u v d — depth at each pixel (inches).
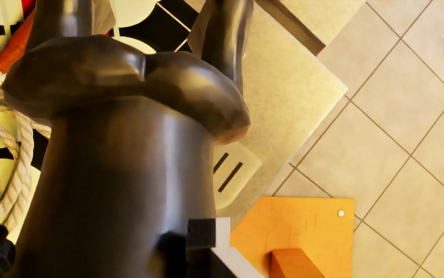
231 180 19.94
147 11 18.48
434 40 59.50
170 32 18.88
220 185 19.84
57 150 6.04
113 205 5.73
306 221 53.03
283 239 51.99
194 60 6.48
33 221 5.67
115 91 6.07
